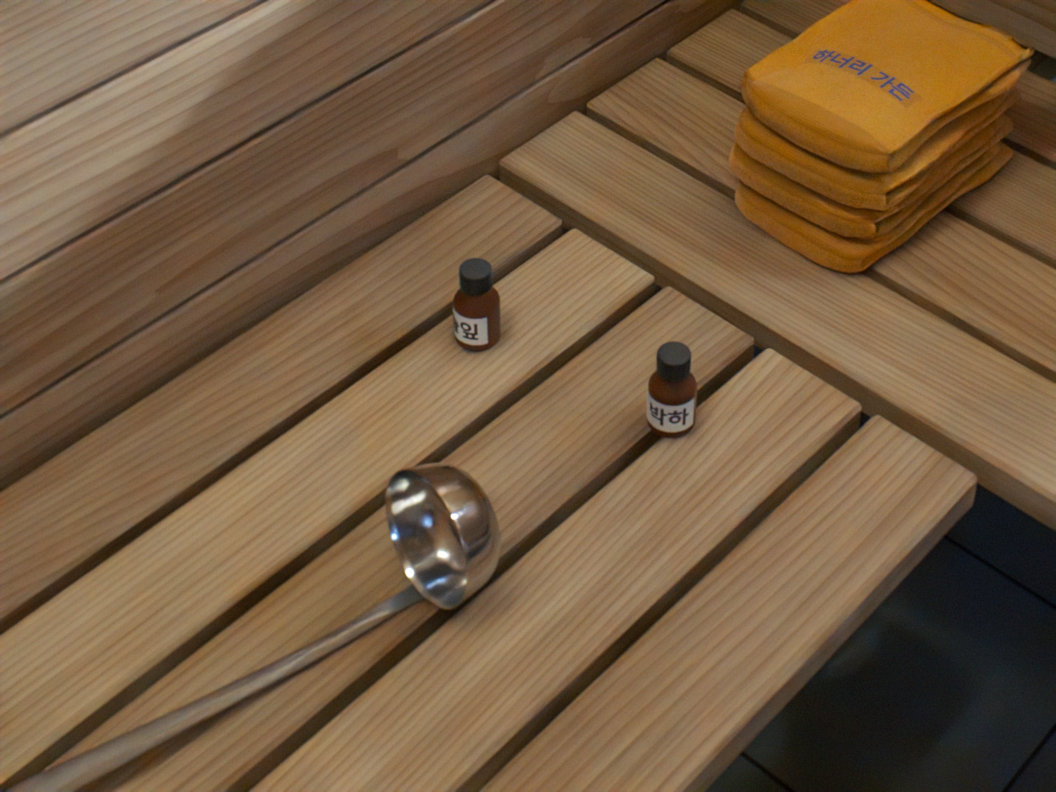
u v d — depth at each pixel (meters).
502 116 1.420
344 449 1.186
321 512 1.143
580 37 1.460
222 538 1.124
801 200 1.335
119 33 1.086
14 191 1.072
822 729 1.539
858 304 1.314
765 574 1.117
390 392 1.228
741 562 1.123
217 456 1.177
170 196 1.173
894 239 1.346
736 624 1.086
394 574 1.107
